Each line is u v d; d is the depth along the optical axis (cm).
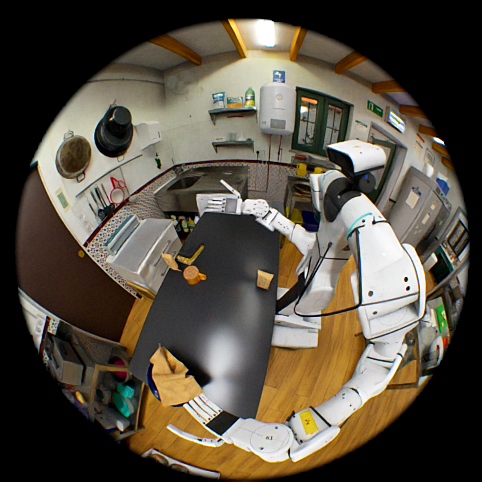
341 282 155.1
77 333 38.5
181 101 95.8
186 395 29.5
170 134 134.7
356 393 10.3
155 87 61.1
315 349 104.8
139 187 119.3
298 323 84.7
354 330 109.0
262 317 64.4
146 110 75.4
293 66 46.4
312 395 69.9
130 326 115.3
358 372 15.9
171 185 161.5
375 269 14.8
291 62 41.9
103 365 33.1
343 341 103.8
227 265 86.1
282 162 154.2
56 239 34.4
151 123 81.0
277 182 178.2
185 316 64.0
